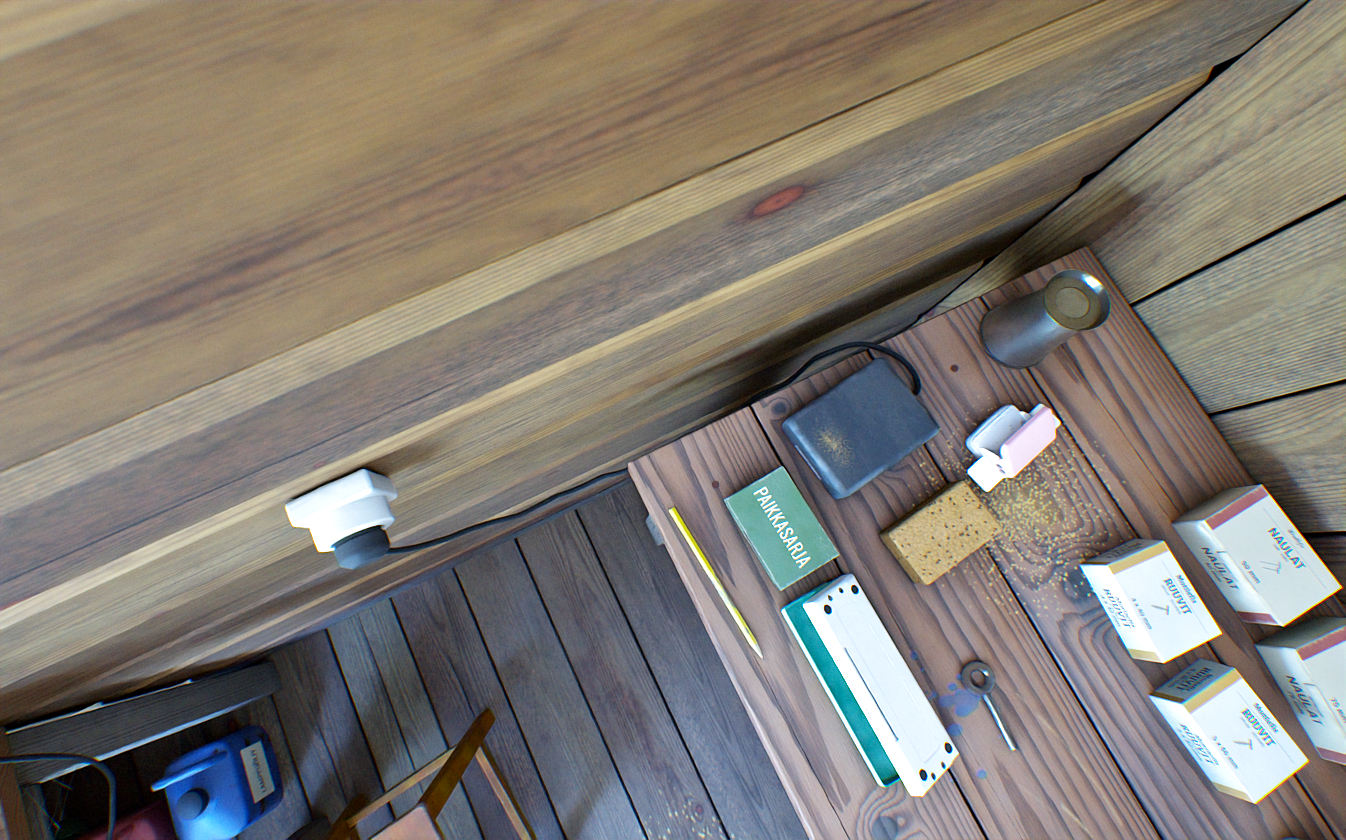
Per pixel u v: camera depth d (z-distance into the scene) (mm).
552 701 1531
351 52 192
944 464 765
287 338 318
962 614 726
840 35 295
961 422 777
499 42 213
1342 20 531
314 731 1511
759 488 728
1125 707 704
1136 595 691
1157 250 758
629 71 254
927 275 911
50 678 747
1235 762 653
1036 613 726
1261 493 714
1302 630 706
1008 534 746
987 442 752
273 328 305
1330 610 730
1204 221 696
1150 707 704
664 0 229
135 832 1290
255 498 534
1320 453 690
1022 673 712
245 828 1340
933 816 678
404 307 358
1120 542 745
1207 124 653
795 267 600
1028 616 729
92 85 168
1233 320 713
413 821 1032
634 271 433
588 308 456
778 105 326
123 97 174
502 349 454
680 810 1479
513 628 1568
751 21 259
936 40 337
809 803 680
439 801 1107
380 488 568
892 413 737
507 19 206
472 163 262
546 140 270
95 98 171
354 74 200
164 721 1140
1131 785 688
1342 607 731
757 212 435
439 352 412
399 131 229
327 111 208
